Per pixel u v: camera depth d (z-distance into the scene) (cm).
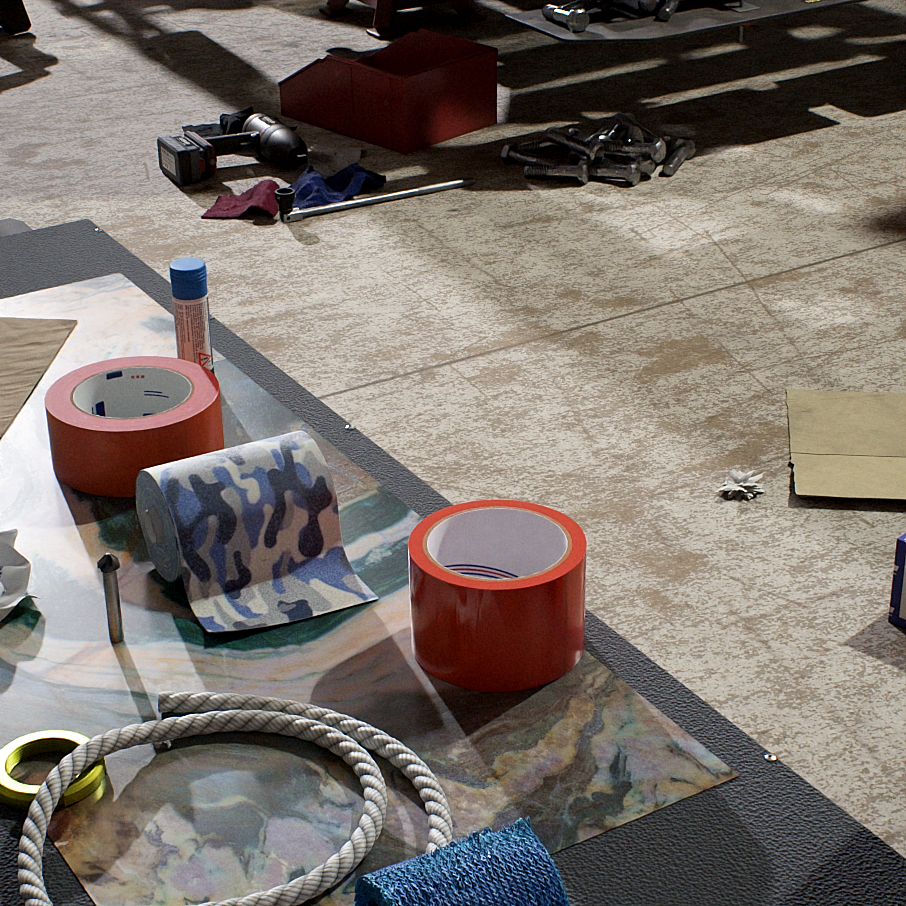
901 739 239.9
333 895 91.4
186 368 131.7
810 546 281.5
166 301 154.3
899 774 233.7
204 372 131.1
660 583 273.0
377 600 114.4
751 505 292.4
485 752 101.1
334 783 99.0
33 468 129.5
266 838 95.2
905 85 477.0
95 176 425.5
